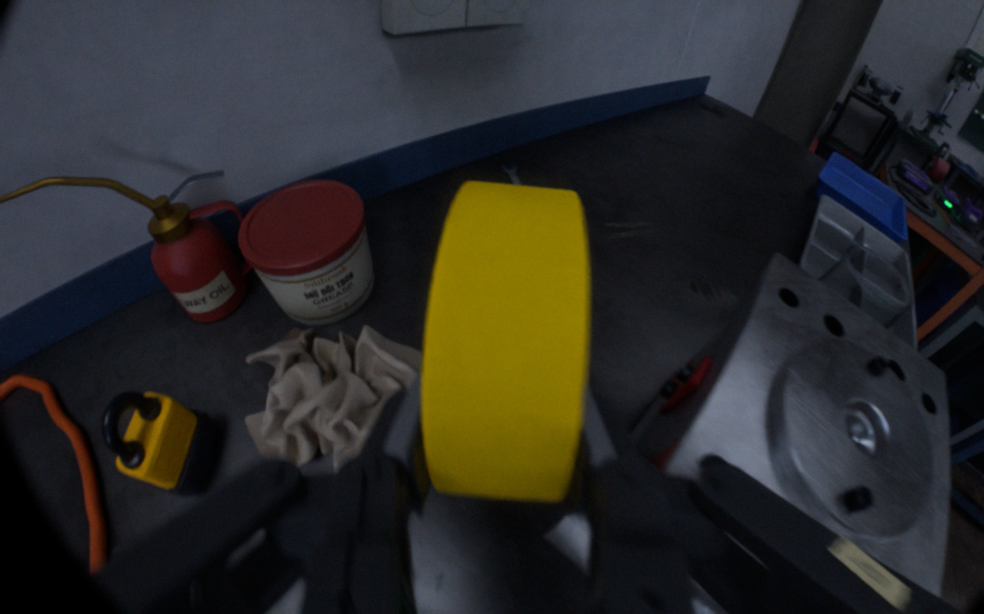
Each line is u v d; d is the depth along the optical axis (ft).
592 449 0.231
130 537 0.371
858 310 0.572
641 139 2.232
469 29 1.306
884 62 7.741
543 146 1.958
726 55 3.302
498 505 0.701
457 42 1.307
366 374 0.880
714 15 2.624
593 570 0.176
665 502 0.175
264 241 0.807
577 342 0.248
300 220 0.886
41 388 0.458
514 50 1.529
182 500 0.496
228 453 0.625
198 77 0.724
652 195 1.761
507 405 0.237
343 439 0.675
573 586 0.573
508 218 0.303
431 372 0.236
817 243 1.693
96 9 0.418
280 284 0.807
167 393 0.669
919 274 3.371
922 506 0.259
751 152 2.447
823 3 4.247
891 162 8.668
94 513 0.344
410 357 0.918
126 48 0.528
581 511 0.232
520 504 0.710
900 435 0.345
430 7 1.028
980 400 2.919
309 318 0.930
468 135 1.628
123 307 0.793
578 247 0.287
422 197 1.489
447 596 0.524
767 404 0.413
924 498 0.267
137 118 0.637
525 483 0.255
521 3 1.257
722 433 0.379
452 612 0.499
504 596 0.542
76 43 0.416
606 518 0.165
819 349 0.459
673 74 2.721
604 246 1.430
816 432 0.355
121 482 0.450
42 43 0.342
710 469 0.200
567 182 1.728
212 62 0.734
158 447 0.437
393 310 1.063
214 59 0.733
